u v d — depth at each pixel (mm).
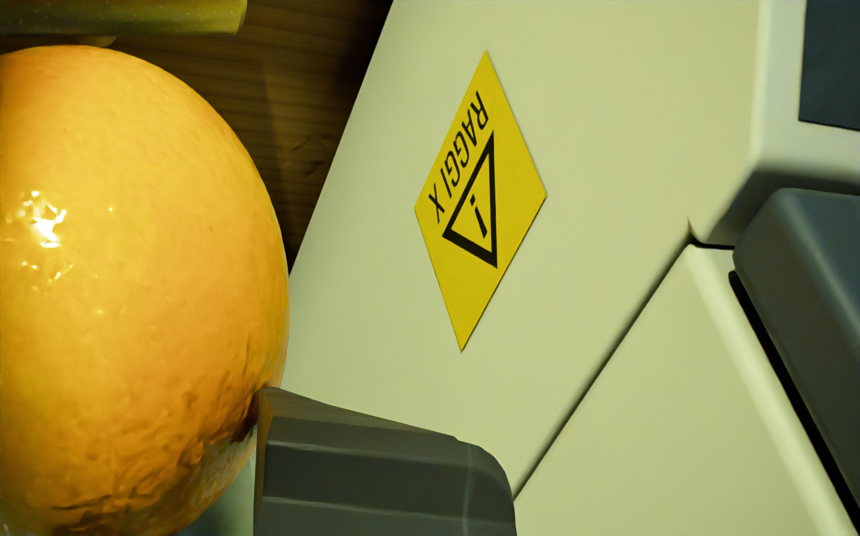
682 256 207
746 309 198
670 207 210
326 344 362
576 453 234
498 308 265
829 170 200
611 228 226
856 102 201
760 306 189
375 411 326
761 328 196
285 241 403
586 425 231
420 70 307
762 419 186
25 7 270
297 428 120
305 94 358
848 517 174
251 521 480
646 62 218
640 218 218
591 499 229
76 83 179
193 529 466
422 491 117
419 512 118
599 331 228
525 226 255
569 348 238
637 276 218
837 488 178
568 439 237
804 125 196
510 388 259
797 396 188
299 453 116
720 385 196
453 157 287
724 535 193
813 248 181
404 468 117
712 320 198
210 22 290
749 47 192
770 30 190
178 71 336
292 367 389
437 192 294
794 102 194
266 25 334
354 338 341
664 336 210
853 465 170
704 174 201
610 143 227
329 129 372
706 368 199
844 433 172
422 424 298
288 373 393
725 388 195
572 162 239
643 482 214
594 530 227
